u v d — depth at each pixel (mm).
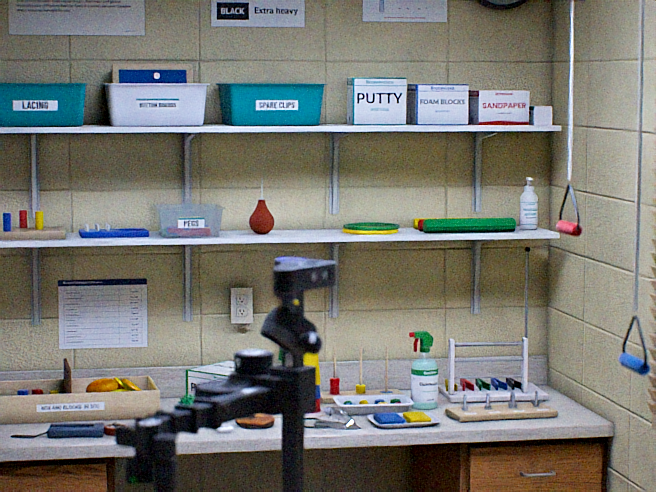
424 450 5184
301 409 3360
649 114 4476
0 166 4996
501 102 5090
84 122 5030
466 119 5074
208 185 5124
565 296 5200
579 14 5023
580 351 5068
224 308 5175
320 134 5175
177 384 5153
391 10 5173
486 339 5351
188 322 5158
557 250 5271
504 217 5319
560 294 5249
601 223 4865
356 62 5172
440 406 5034
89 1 4992
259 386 3374
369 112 5015
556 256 5282
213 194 5130
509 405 4903
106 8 5004
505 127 5018
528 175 5319
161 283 5128
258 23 5098
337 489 5309
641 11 3464
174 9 5046
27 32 4967
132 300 5114
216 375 4924
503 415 4823
